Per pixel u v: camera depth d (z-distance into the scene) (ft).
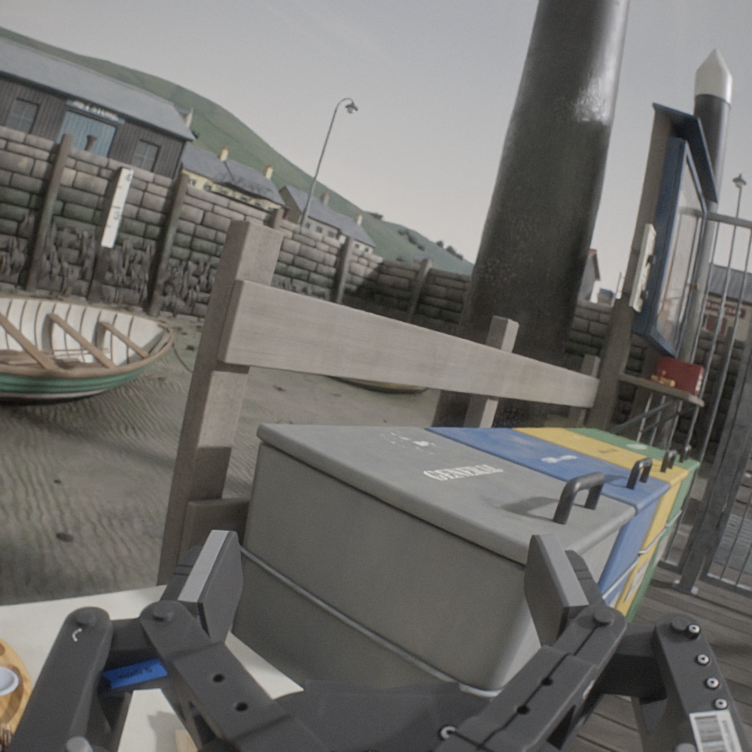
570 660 0.334
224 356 2.204
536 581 0.505
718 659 5.862
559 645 0.371
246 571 2.280
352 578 1.954
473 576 1.685
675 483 3.682
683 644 0.354
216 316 2.252
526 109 6.562
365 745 0.293
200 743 0.341
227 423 2.369
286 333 2.423
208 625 0.428
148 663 0.379
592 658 0.354
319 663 2.032
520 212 6.485
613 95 6.471
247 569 2.277
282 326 2.394
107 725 0.329
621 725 4.302
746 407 8.065
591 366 6.148
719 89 15.401
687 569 8.373
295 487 2.127
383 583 1.877
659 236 6.328
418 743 0.295
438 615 1.747
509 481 2.375
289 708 0.320
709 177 7.408
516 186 6.534
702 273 16.074
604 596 2.669
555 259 6.432
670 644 0.357
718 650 6.131
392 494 1.861
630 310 6.495
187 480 2.293
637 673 0.375
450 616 1.721
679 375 7.900
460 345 3.576
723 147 15.723
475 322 6.782
